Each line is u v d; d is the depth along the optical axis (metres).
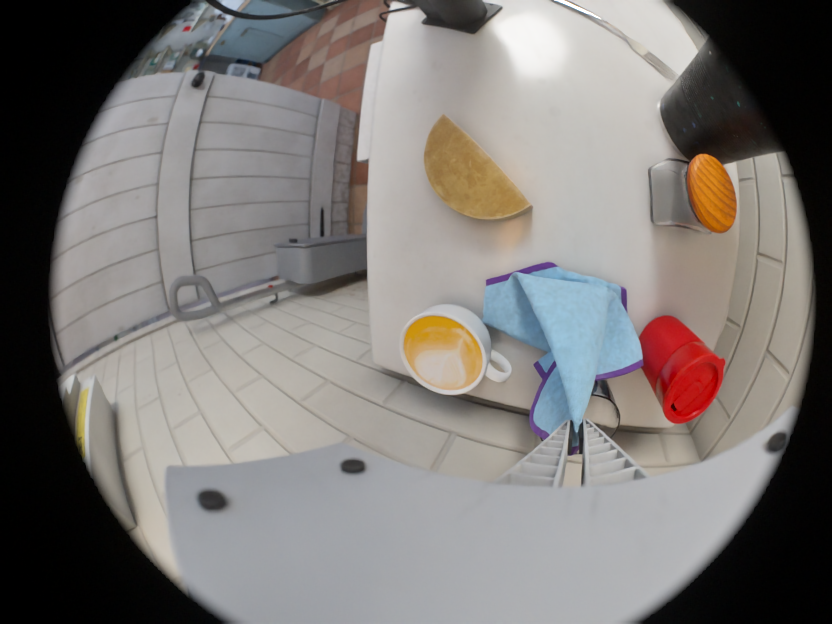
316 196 1.072
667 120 0.105
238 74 1.142
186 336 0.430
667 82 0.085
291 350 0.461
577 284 0.194
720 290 0.133
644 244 0.178
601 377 0.171
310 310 0.681
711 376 0.094
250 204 0.770
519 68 0.170
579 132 0.174
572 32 0.115
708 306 0.147
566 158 0.190
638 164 0.155
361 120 0.288
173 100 0.228
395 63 0.220
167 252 0.461
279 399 0.318
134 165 0.213
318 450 0.054
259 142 0.692
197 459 0.157
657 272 0.177
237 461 0.187
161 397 0.215
